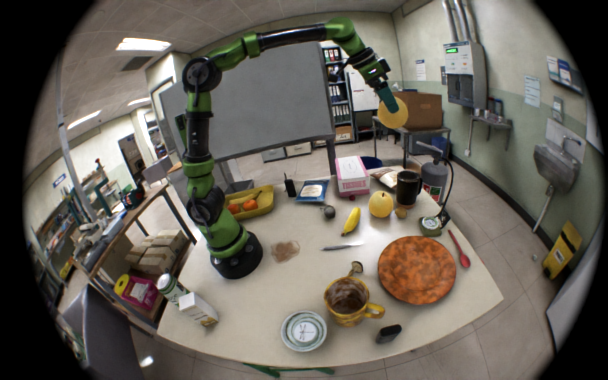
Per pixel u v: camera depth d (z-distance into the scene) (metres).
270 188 0.842
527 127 0.783
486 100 1.257
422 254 0.413
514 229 0.977
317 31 0.269
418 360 0.565
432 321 0.262
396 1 1.724
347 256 0.475
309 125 1.110
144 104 4.231
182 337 0.284
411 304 0.314
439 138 2.372
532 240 0.768
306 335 0.299
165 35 1.357
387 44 2.724
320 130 1.129
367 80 0.341
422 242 0.434
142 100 3.728
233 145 1.154
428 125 1.174
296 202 0.748
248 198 0.777
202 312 0.302
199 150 0.329
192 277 0.469
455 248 0.396
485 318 0.573
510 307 0.511
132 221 0.804
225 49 0.241
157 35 1.215
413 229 0.501
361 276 0.412
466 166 1.984
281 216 0.684
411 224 0.521
